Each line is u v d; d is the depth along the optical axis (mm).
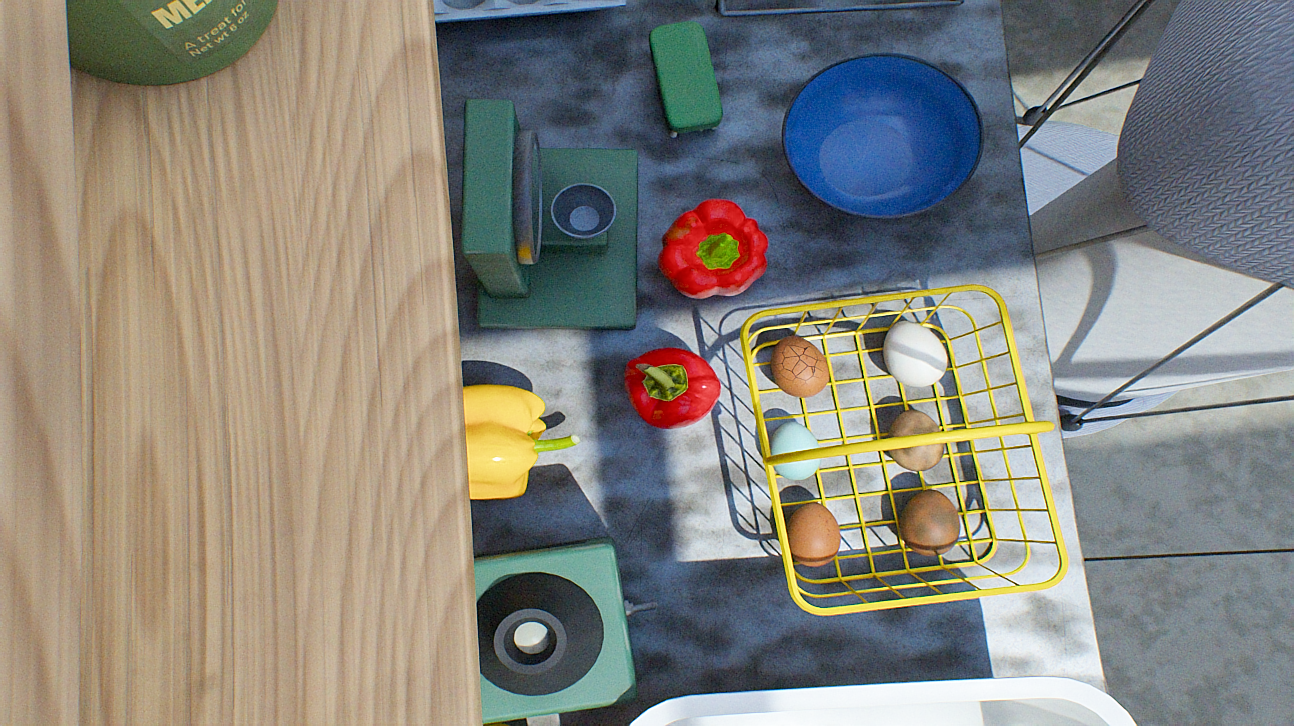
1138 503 1760
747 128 937
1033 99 1862
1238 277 927
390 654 443
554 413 899
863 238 923
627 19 952
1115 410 1612
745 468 893
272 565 448
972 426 899
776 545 883
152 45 442
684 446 895
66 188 138
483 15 921
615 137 936
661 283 916
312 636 444
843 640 872
